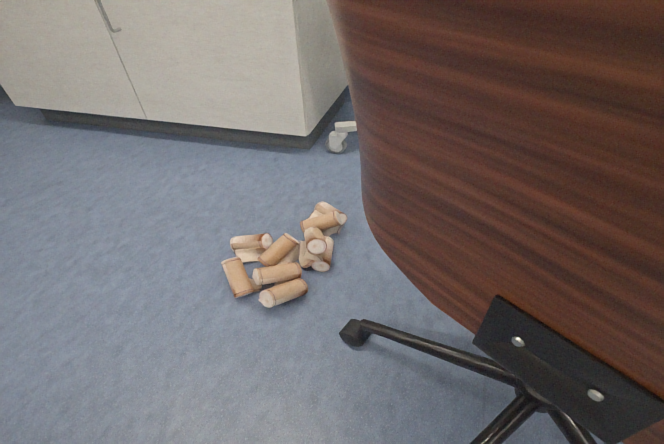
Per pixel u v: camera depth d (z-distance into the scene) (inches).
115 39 49.29
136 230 44.95
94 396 30.25
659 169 6.71
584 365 11.63
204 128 59.78
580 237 9.24
